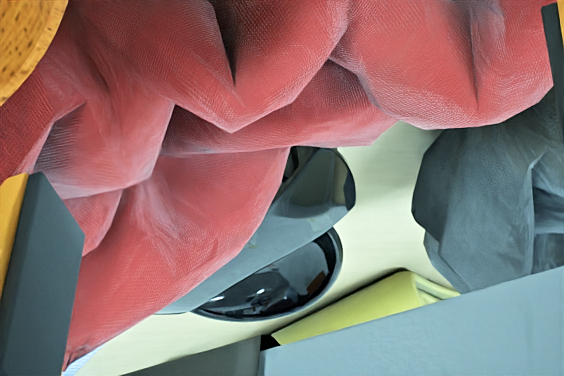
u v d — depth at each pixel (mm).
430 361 114
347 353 118
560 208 480
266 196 363
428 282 630
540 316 113
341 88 340
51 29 245
